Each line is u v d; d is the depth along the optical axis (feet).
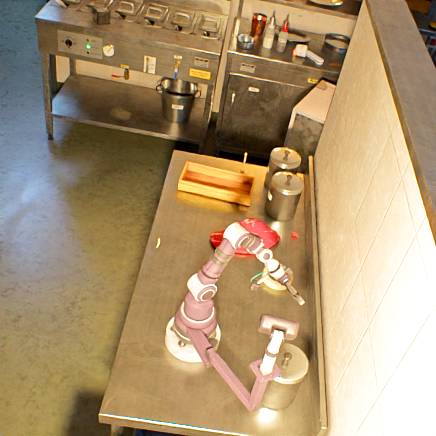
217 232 7.054
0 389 8.079
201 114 13.340
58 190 11.481
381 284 4.316
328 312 5.818
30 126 12.936
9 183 11.364
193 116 13.207
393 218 4.305
